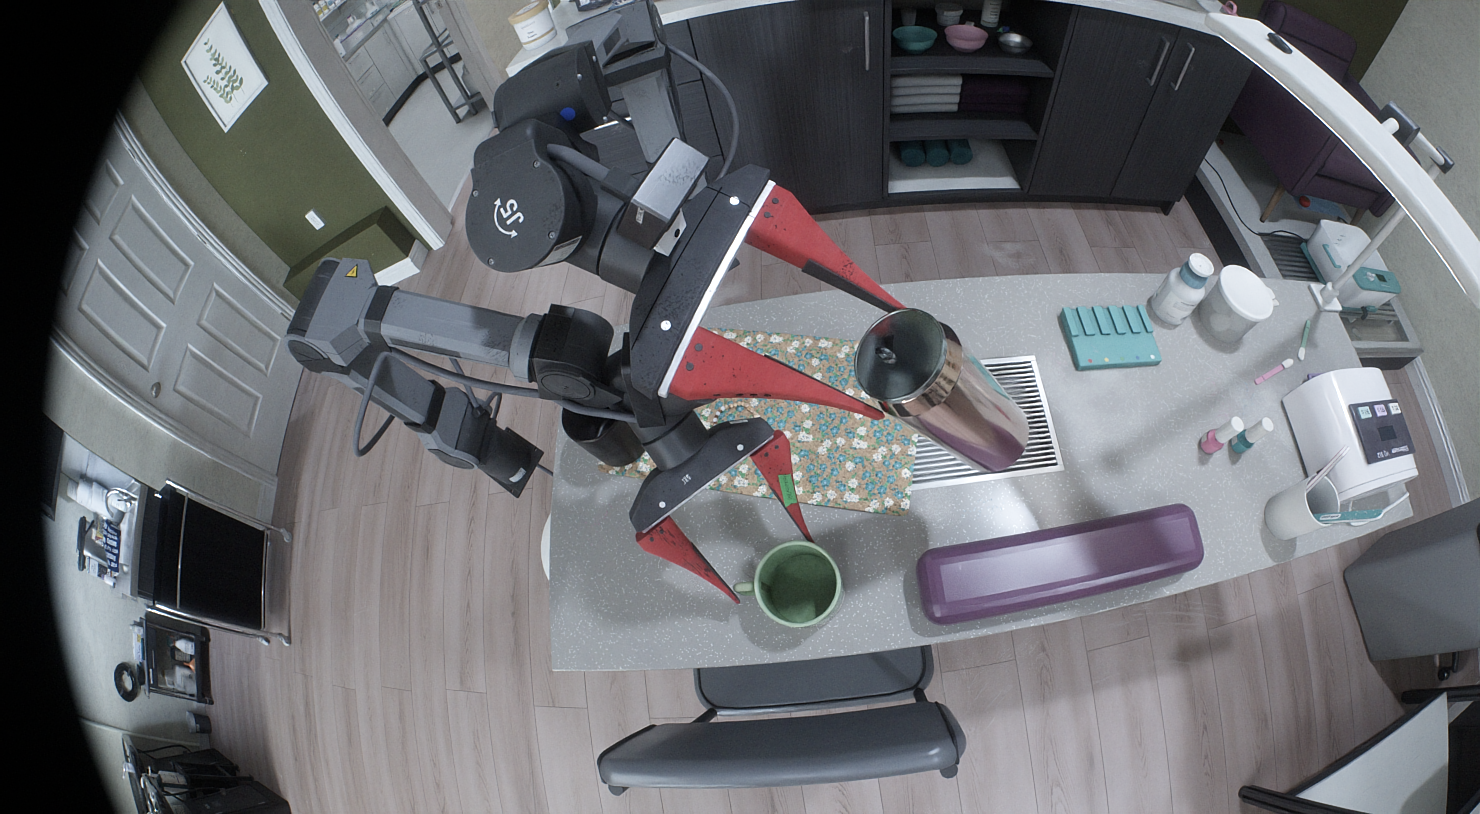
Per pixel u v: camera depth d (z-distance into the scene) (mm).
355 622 1192
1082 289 754
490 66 1849
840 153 1444
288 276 1319
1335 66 1256
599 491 628
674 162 204
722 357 284
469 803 1044
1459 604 870
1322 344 751
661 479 449
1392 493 657
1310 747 1174
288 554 1236
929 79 1336
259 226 999
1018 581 551
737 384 288
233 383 1025
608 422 648
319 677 1089
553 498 622
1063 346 717
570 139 215
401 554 1296
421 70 2469
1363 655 1267
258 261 1081
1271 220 1662
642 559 601
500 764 1107
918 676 845
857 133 1379
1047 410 682
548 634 1257
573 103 210
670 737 523
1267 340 743
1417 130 218
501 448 566
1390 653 1155
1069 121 1386
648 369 263
